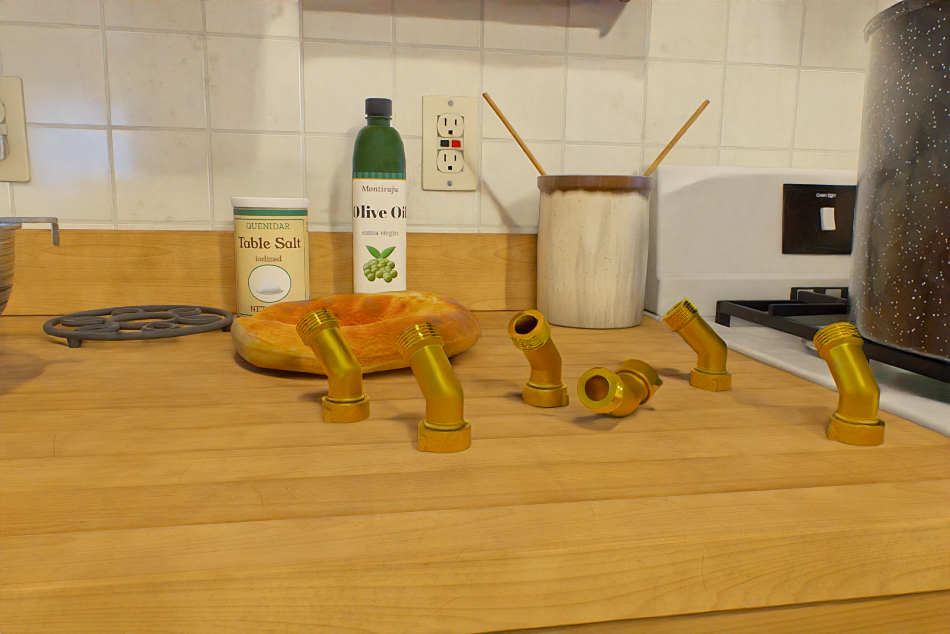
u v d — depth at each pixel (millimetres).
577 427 448
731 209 886
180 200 832
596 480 364
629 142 918
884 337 533
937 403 500
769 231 897
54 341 678
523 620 295
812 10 932
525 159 897
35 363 590
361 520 314
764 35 926
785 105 948
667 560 303
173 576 268
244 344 564
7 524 304
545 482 360
